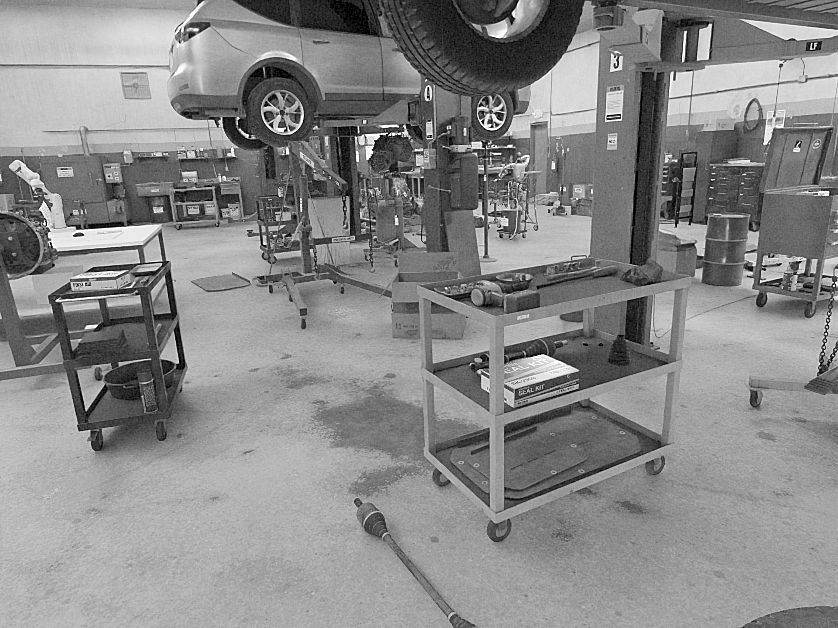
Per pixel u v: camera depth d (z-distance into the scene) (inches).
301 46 224.83
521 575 71.97
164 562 76.99
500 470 72.80
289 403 125.45
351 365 146.73
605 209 137.68
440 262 175.73
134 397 117.66
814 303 168.37
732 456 97.10
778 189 177.60
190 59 210.74
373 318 188.25
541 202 542.03
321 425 114.52
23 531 84.84
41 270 147.08
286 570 74.55
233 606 68.88
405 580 71.94
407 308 164.97
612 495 87.66
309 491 92.01
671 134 415.02
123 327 125.52
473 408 74.65
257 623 66.21
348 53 233.18
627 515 82.78
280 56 221.24
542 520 82.45
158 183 512.31
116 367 125.67
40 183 188.40
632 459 85.45
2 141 485.69
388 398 125.92
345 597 69.57
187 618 67.36
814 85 311.03
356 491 91.47
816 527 78.57
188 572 74.92
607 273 90.65
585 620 64.73
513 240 338.20
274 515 86.18
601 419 100.11
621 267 93.96
